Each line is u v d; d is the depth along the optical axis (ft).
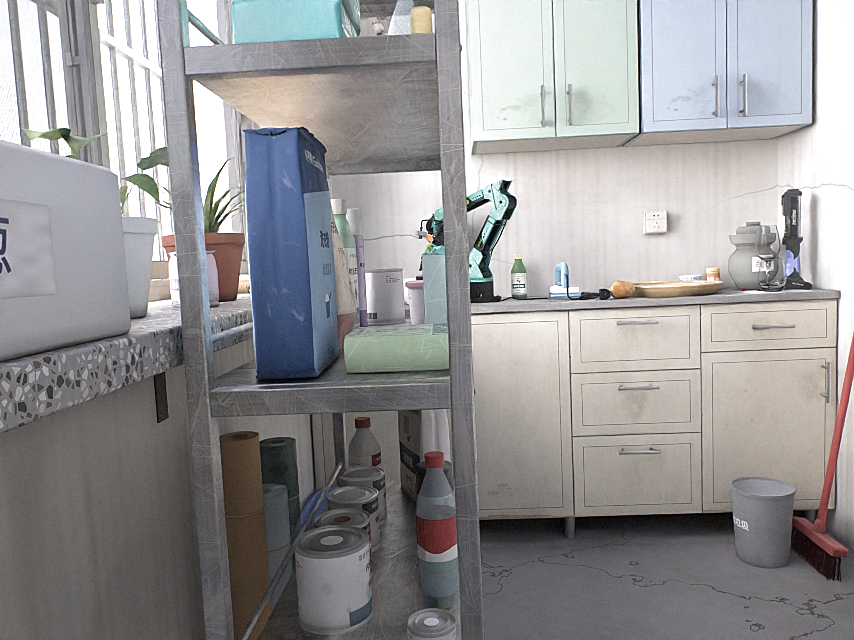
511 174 8.916
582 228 8.946
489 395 7.737
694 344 7.602
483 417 7.763
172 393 4.127
